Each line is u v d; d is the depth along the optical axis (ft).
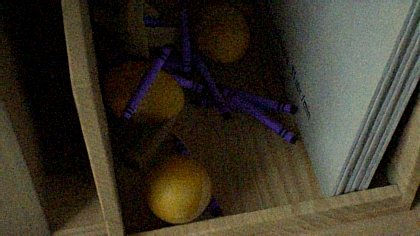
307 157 2.120
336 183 1.942
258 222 1.922
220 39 2.207
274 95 2.271
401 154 1.926
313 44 2.010
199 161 1.928
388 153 2.021
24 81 2.009
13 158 1.723
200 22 2.254
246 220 1.923
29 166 1.790
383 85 1.655
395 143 1.955
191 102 2.240
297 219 1.950
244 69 2.343
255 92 2.281
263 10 2.419
